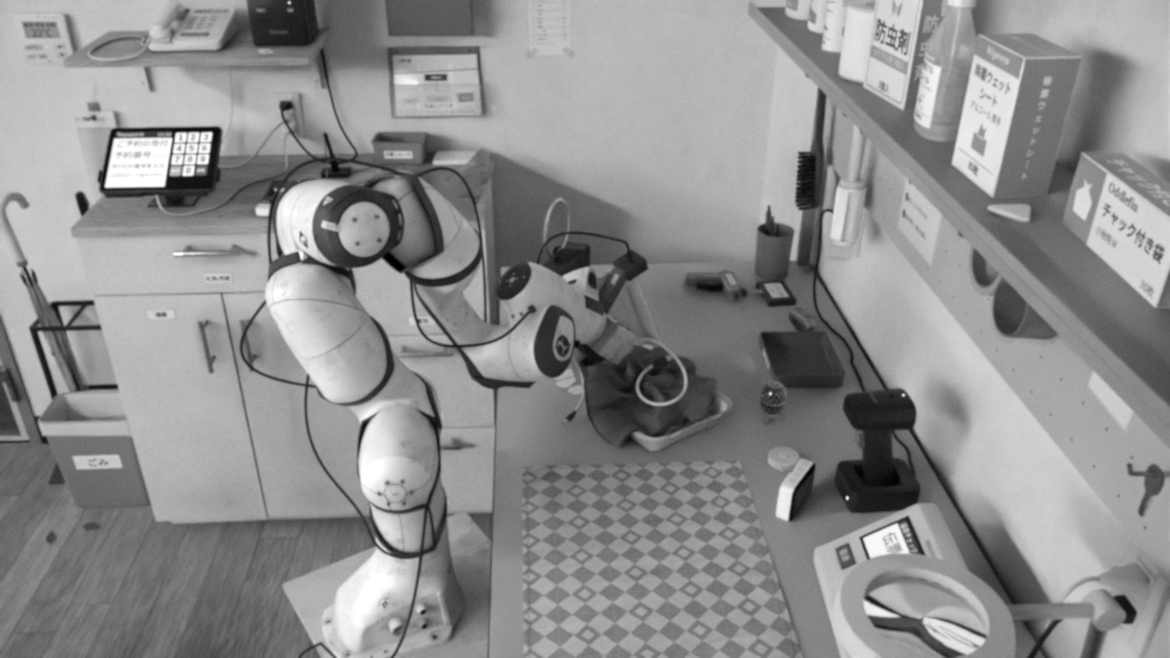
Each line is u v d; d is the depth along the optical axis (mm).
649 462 1608
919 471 1589
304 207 1214
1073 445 1138
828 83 1468
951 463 1549
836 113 1975
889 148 1228
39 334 2843
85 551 2611
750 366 1871
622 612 1318
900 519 1343
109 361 2902
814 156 2006
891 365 1797
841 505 1514
